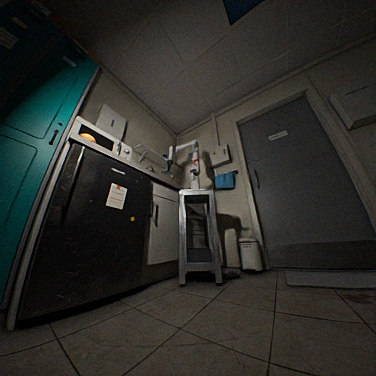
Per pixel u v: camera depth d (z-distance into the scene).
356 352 0.285
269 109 1.807
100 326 0.466
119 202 0.821
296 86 1.626
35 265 0.464
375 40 1.214
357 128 1.162
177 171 2.306
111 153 0.849
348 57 1.348
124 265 0.755
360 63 1.264
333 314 0.469
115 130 1.429
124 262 0.760
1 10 0.539
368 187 1.013
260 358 0.318
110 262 0.696
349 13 1.152
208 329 0.453
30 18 0.675
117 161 0.897
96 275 0.627
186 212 1.499
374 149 1.054
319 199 1.249
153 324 0.488
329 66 1.450
